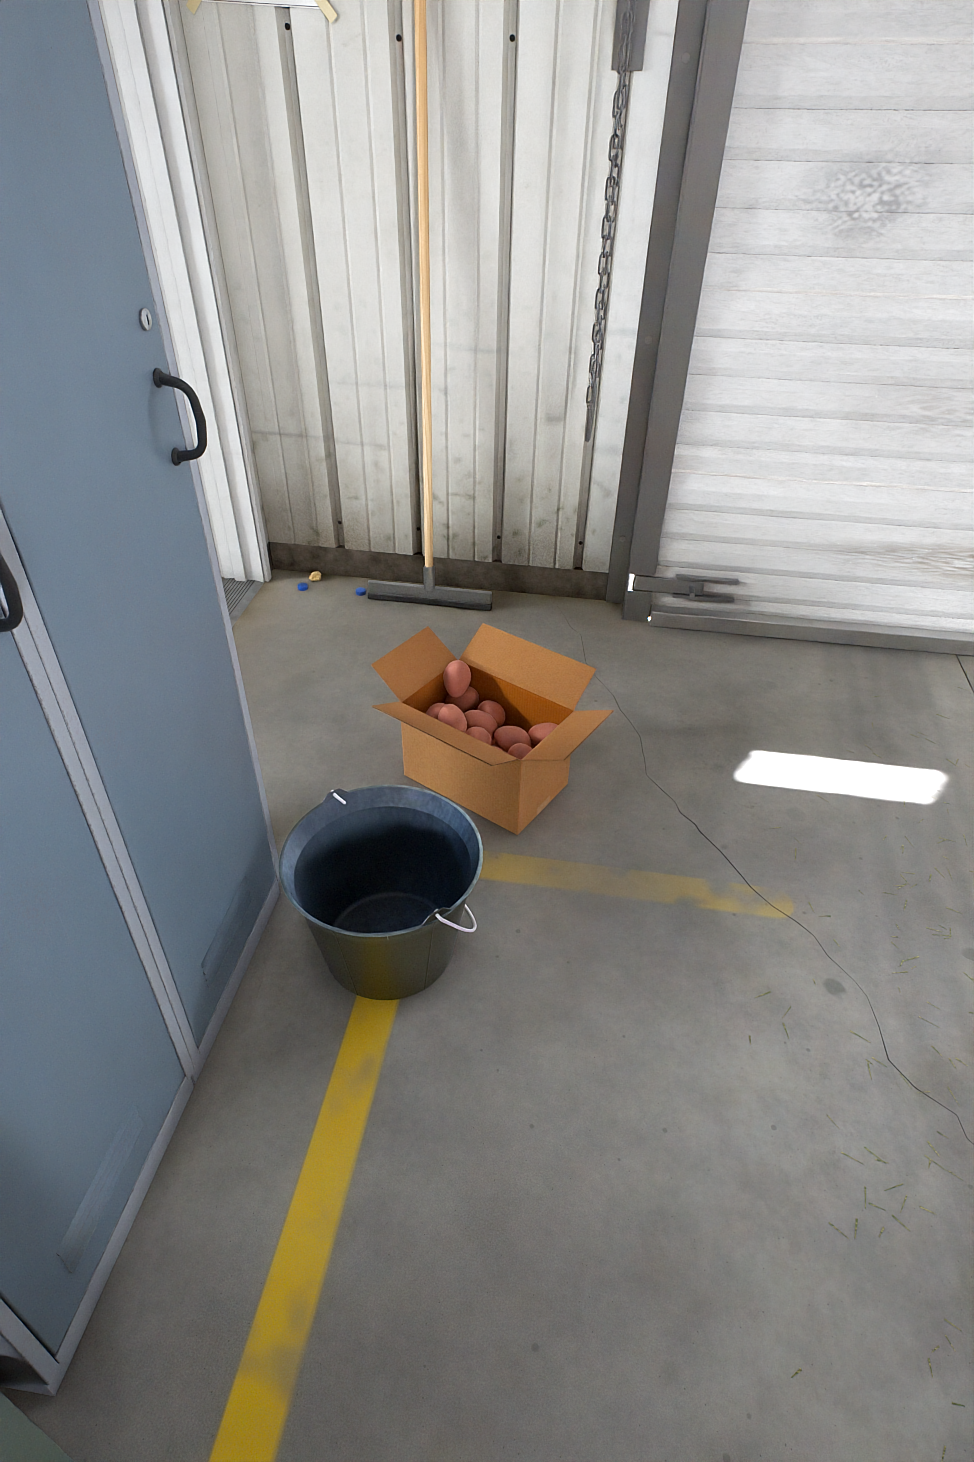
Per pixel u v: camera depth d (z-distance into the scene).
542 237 1.921
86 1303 1.063
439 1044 1.386
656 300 1.958
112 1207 1.096
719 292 1.876
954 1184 1.239
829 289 1.845
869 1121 1.305
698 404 2.020
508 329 2.059
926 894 1.645
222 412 2.205
